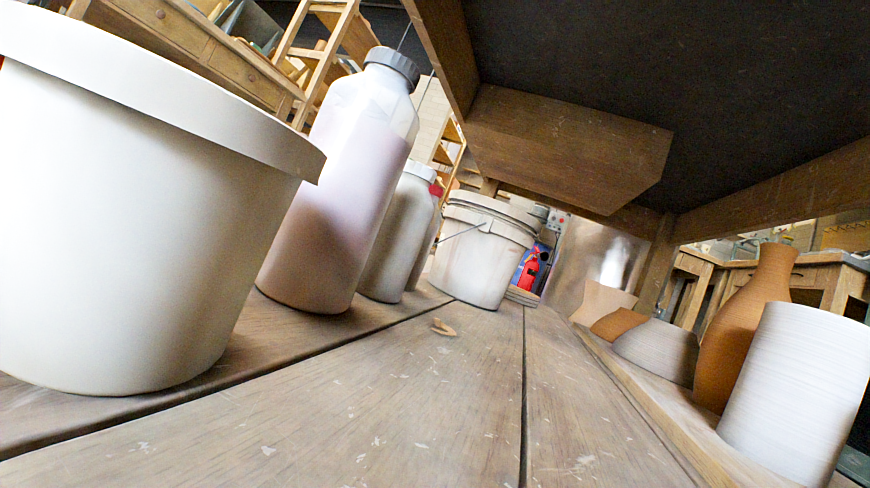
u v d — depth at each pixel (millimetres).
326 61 1665
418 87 3565
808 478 181
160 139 76
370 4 3878
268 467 94
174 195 83
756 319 332
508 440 171
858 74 307
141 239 81
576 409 256
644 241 1316
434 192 480
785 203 558
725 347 347
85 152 67
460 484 122
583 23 490
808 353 205
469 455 144
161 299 90
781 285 338
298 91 1563
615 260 1343
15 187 62
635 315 711
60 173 66
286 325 204
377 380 183
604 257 1370
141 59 65
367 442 127
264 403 124
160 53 1162
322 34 4142
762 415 218
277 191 117
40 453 58
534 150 803
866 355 182
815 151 480
